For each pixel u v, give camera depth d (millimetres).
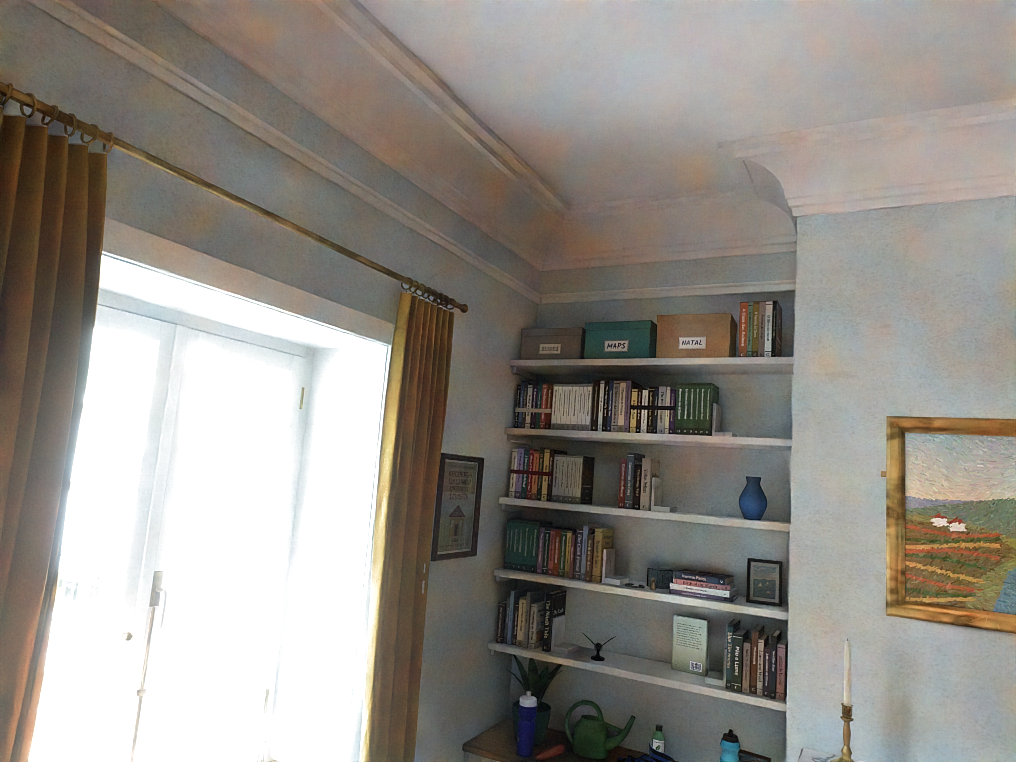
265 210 1854
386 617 2333
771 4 1829
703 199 3028
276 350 2472
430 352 2525
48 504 1354
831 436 2473
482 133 2595
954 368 2333
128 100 1614
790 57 2043
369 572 2361
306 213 2118
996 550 2198
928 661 2240
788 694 2408
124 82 1606
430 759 2717
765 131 2468
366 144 2341
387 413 2340
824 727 2344
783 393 2947
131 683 1968
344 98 2203
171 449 2089
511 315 3303
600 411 3084
